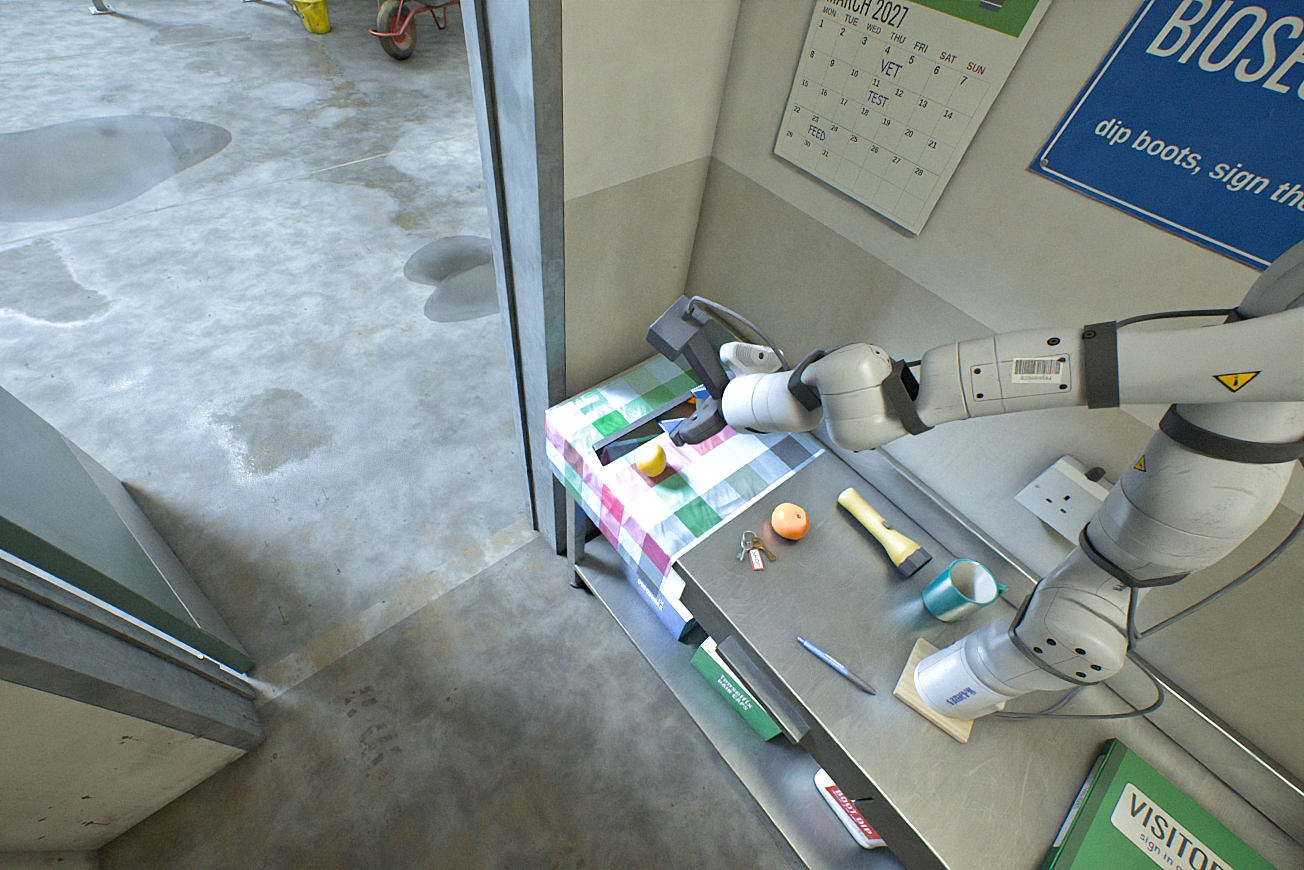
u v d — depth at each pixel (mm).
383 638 1748
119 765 1221
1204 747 836
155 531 1853
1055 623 618
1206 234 594
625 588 1695
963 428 921
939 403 478
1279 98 519
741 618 937
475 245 3026
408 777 1529
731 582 975
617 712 1669
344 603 1805
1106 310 691
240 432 2179
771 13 851
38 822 1184
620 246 1097
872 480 1114
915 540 1052
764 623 934
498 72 819
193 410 2228
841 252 950
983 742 845
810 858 1319
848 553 1025
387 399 2332
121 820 1376
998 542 969
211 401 2261
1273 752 786
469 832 1465
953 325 854
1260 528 676
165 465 2066
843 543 1037
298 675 1665
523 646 1766
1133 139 603
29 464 1267
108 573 1152
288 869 1395
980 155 720
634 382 1245
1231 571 720
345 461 2133
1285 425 430
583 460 1119
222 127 3618
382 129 3759
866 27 750
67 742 1073
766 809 1373
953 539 1020
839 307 1007
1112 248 659
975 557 999
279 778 1506
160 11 4694
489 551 1953
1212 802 822
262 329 2530
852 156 848
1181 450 463
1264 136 536
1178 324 645
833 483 1118
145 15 4616
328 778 1514
